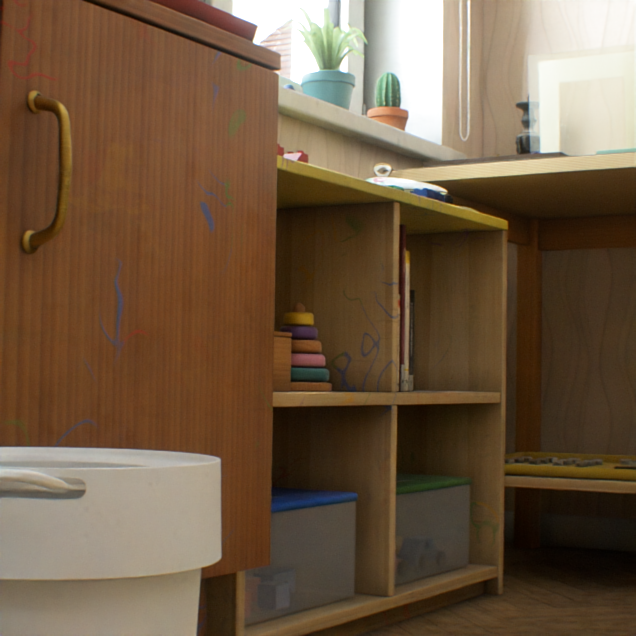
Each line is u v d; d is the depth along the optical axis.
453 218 2.086
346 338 1.927
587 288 2.881
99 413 1.225
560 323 2.910
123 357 1.257
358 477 1.904
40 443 1.156
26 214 1.145
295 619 1.680
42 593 0.850
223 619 1.542
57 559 0.839
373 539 1.885
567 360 2.897
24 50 1.143
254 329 1.451
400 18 2.917
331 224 1.951
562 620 1.958
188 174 1.350
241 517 1.424
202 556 0.914
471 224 2.161
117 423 1.248
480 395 2.143
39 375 1.156
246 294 1.439
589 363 2.869
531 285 2.853
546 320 2.928
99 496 0.851
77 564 0.842
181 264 1.338
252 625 1.633
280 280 1.995
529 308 2.853
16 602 0.849
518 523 2.839
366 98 2.953
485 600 2.138
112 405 1.242
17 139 1.136
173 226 1.328
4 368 1.119
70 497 0.854
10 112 1.128
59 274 1.181
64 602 0.853
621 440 2.820
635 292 2.821
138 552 0.863
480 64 3.033
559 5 2.950
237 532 1.417
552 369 2.914
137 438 1.273
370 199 1.884
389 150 2.638
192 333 1.353
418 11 2.893
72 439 1.192
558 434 2.898
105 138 1.238
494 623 1.932
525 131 2.864
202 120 1.372
